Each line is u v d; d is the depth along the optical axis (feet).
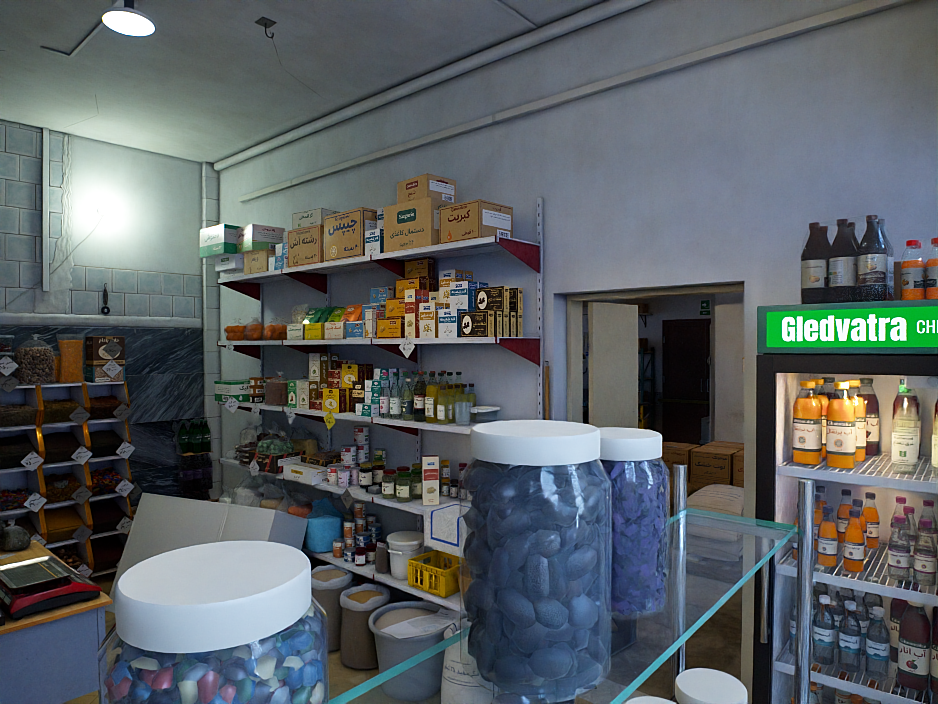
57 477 14.847
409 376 12.870
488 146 11.393
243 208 17.265
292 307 15.694
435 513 10.621
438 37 10.749
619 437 1.697
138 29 8.787
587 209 10.043
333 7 9.735
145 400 16.768
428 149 12.421
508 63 11.060
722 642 12.089
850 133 7.552
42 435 13.973
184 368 17.594
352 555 12.413
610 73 9.727
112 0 9.316
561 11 9.899
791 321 6.045
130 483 15.305
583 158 10.077
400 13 9.942
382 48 11.137
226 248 14.968
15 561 9.891
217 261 15.647
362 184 13.802
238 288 16.131
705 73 8.734
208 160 17.780
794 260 8.011
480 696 9.449
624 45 9.557
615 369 11.564
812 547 2.447
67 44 10.721
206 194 17.875
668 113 9.110
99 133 15.334
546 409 10.519
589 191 10.013
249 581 0.835
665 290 9.629
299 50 11.169
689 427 29.517
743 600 8.484
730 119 8.518
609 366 11.438
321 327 12.826
